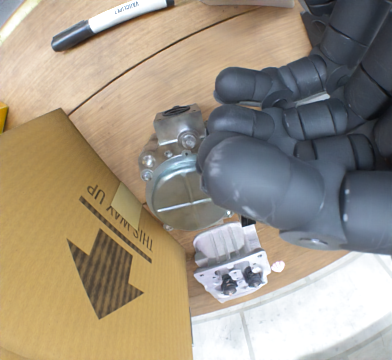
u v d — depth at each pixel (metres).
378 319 0.276
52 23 0.137
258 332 0.421
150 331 0.151
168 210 0.186
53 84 0.173
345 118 0.076
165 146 0.167
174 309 0.207
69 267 0.117
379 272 0.356
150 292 0.187
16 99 0.172
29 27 0.132
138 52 0.171
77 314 0.100
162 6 0.140
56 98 0.182
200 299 0.461
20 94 0.170
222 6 0.152
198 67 0.186
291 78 0.096
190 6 0.150
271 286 0.469
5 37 0.128
